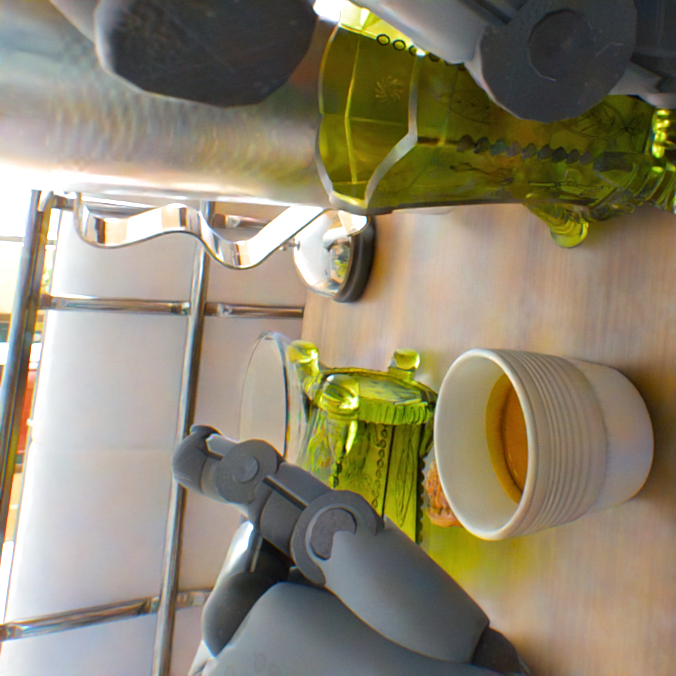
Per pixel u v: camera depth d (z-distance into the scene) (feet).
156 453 3.098
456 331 1.182
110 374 3.058
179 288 3.243
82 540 2.926
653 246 0.793
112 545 2.960
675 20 0.198
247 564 0.529
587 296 0.886
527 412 0.654
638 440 0.732
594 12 0.189
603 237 0.872
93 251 3.141
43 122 0.812
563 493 0.662
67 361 3.062
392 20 0.189
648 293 0.791
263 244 1.276
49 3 0.783
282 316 3.423
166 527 3.006
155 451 3.100
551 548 0.891
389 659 0.436
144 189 0.964
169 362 3.176
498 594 0.983
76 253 3.162
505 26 0.185
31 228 2.845
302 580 0.668
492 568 1.004
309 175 1.028
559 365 0.739
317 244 1.535
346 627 0.457
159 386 3.140
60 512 2.937
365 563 0.495
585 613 0.821
